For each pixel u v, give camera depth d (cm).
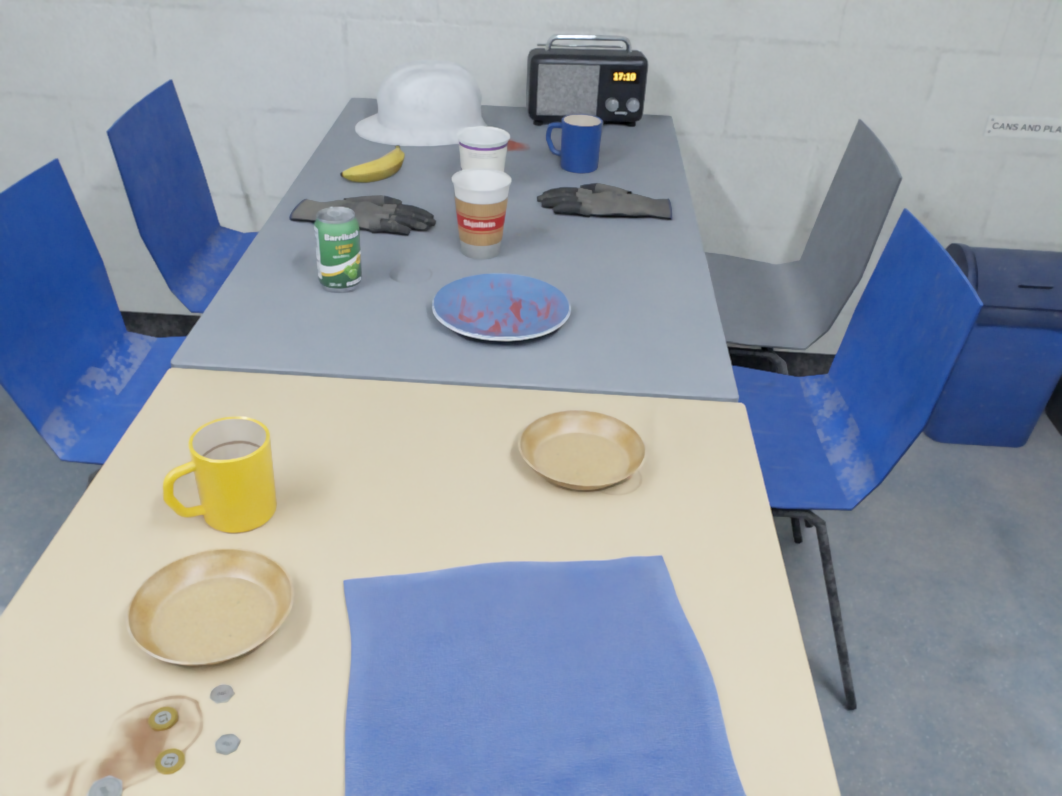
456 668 87.4
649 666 88.6
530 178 190.2
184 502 105.4
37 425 157.7
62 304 169.1
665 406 125.2
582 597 95.5
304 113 235.2
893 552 213.6
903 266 164.6
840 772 166.2
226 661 85.7
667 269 158.9
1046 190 237.4
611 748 80.9
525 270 156.3
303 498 106.8
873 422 164.6
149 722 81.4
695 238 169.8
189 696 84.1
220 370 129.0
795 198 241.3
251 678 86.0
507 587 96.3
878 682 182.9
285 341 134.5
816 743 83.0
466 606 93.9
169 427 116.6
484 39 223.9
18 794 75.7
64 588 94.0
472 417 121.2
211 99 234.3
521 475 111.9
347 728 81.5
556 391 128.4
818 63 223.5
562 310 142.0
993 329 228.6
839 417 174.3
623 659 89.2
